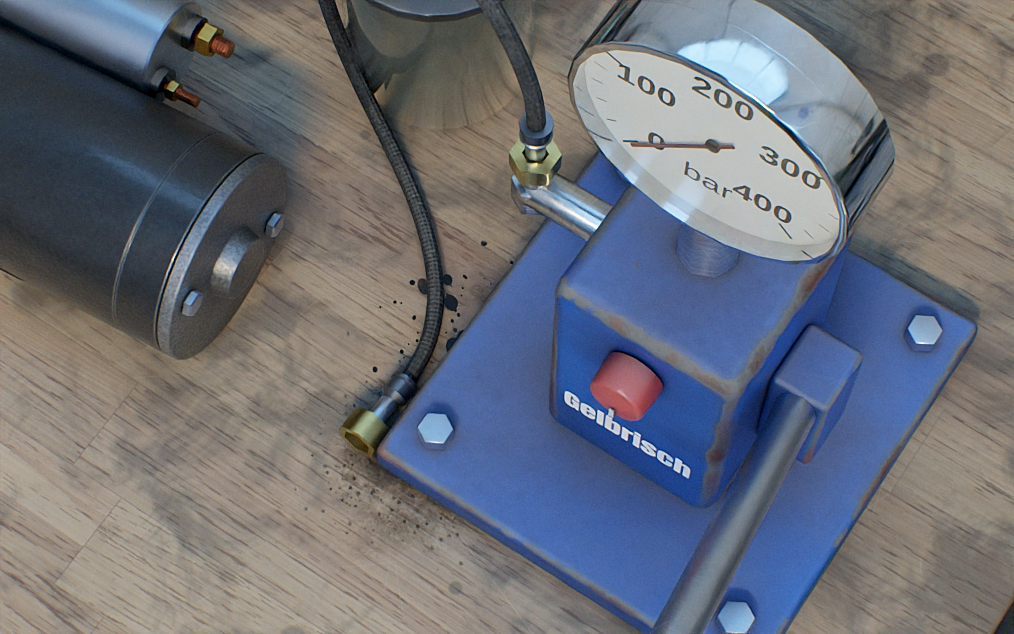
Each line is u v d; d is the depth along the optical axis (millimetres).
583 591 931
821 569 926
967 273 998
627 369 832
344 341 985
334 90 1035
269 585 941
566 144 1024
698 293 830
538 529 932
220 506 955
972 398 974
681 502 936
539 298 974
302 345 984
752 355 821
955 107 1032
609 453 936
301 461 963
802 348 864
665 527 932
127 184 913
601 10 1052
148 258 909
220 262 935
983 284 996
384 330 987
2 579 942
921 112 1031
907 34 1047
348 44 1008
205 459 963
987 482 959
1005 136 1026
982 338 986
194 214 907
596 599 929
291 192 1014
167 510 954
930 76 1038
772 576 923
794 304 830
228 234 932
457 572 943
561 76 1038
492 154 1022
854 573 943
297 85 1036
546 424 950
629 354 837
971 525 951
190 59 993
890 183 1016
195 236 905
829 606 937
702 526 932
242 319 989
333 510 954
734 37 697
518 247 1003
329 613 936
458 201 1013
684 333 823
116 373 979
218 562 945
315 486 958
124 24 952
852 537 949
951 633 932
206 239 910
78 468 962
